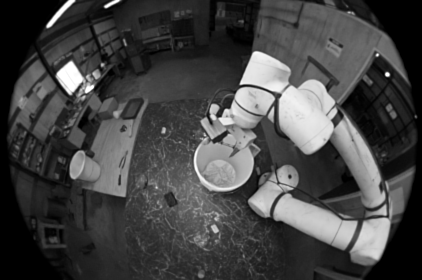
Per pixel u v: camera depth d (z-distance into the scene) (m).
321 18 0.624
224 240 0.647
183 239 0.642
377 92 1.858
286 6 1.093
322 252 0.899
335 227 0.190
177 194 0.814
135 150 0.983
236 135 0.376
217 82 2.980
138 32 3.484
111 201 1.422
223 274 0.494
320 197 1.375
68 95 1.583
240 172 0.766
